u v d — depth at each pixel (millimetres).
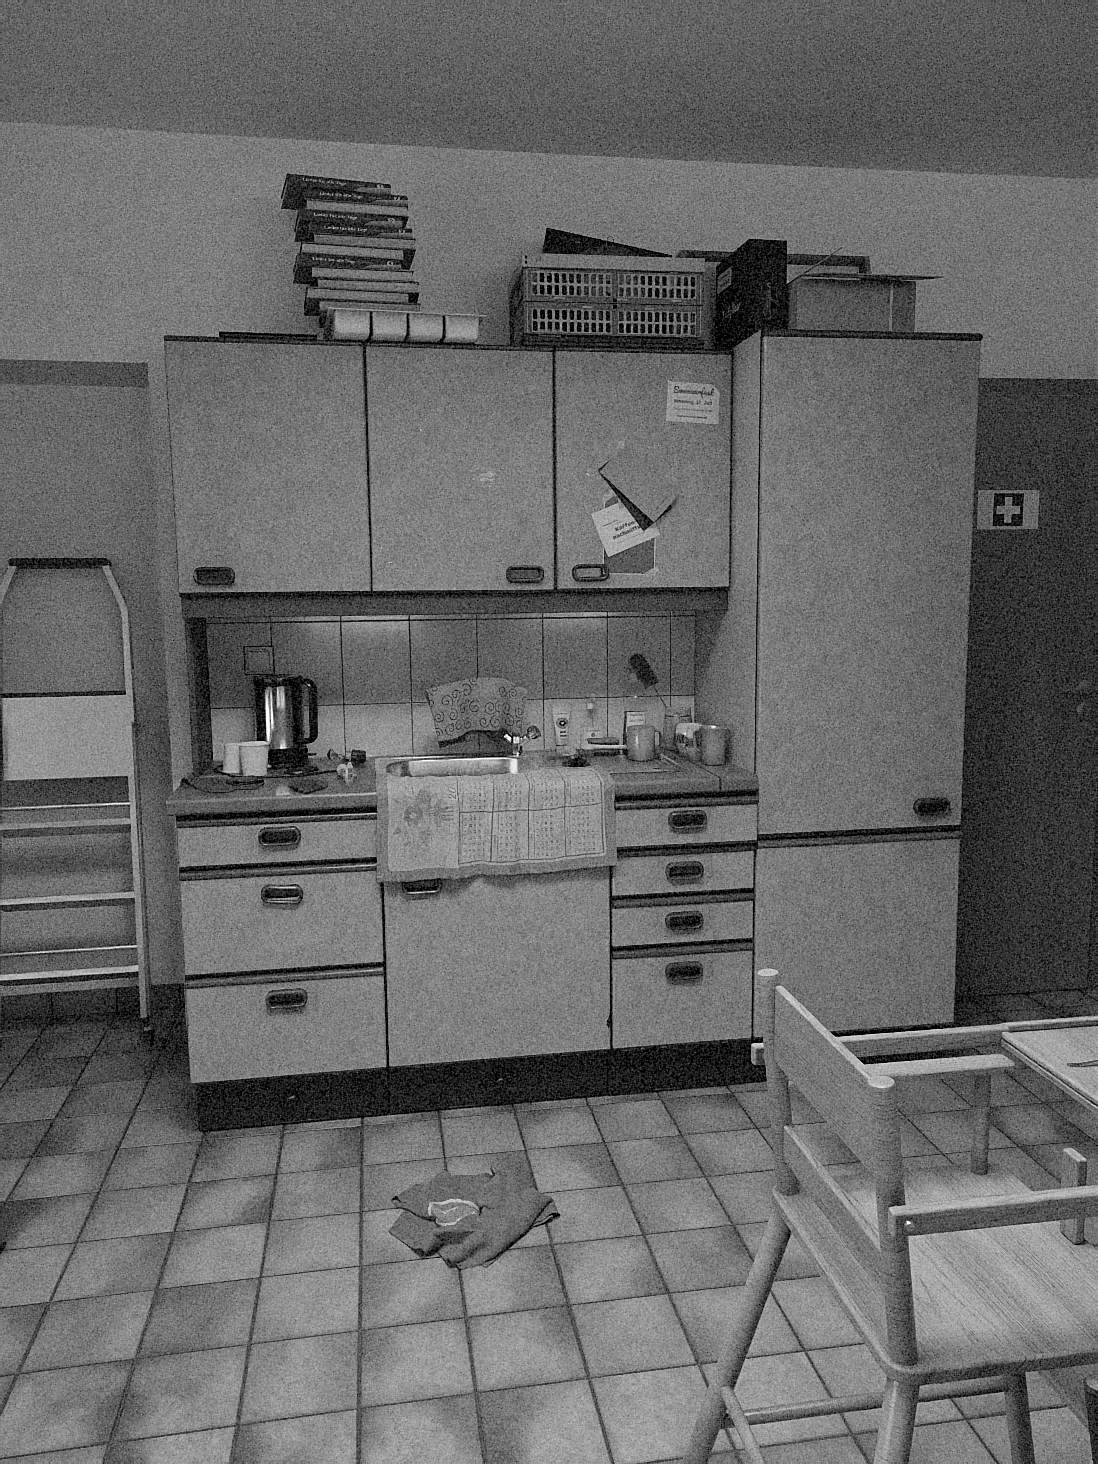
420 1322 2150
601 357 2978
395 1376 2003
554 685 3420
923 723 3019
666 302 2991
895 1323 1176
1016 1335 1226
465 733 3247
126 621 3497
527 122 3008
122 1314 2186
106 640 3576
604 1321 2143
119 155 3042
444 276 3221
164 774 3659
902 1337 1175
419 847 2812
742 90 2832
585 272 2950
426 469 2940
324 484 2902
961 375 2909
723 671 3208
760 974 1465
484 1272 2298
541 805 2850
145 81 2754
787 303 2998
